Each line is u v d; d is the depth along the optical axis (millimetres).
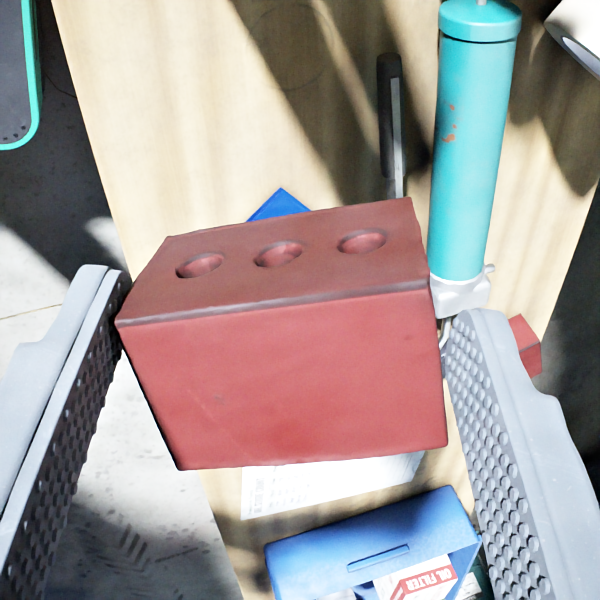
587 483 113
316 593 941
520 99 515
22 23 913
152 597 3340
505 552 114
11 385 113
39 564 100
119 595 3196
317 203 533
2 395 110
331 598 999
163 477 2456
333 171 513
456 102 444
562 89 520
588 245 2218
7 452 100
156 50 395
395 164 476
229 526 924
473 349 147
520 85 504
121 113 420
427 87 480
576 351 2768
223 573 3363
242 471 816
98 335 132
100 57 386
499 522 119
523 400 129
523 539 109
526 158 568
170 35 391
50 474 104
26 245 1501
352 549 989
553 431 123
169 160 459
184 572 3202
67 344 123
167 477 2464
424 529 1005
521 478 113
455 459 998
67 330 127
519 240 650
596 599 92
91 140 427
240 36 406
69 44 373
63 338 124
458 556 1121
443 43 424
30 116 1030
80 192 1447
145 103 420
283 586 952
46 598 2983
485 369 139
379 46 442
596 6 390
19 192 1392
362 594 1378
